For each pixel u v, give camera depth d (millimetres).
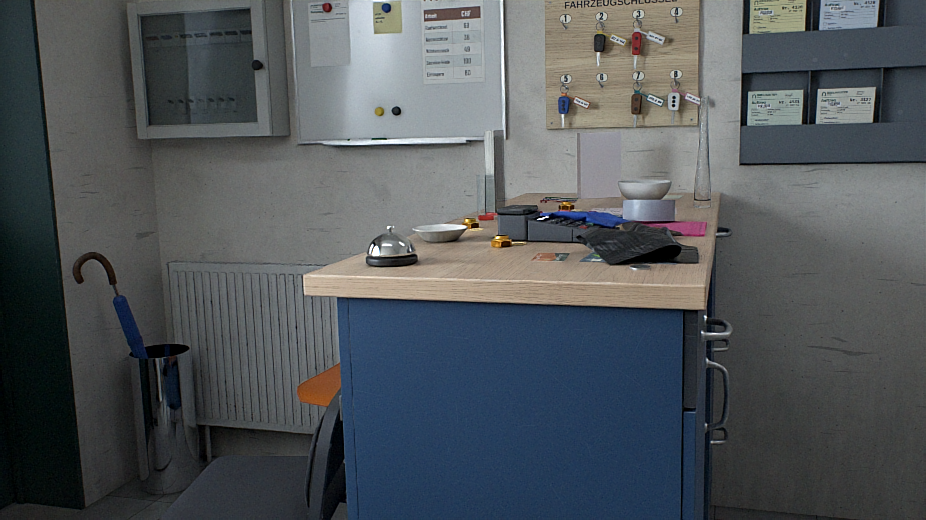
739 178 2582
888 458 2583
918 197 2450
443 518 1339
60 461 2844
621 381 1222
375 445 1353
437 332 1293
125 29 3013
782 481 2685
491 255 1471
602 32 2587
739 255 2617
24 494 2909
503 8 2693
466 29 2739
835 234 2529
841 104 2426
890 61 2384
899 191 2462
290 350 3012
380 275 1302
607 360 1223
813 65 2442
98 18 2884
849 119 2436
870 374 2561
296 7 2896
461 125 2794
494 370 1276
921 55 2360
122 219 3017
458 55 2760
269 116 2852
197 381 3140
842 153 2455
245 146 3047
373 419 1347
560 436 1262
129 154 3046
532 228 1617
